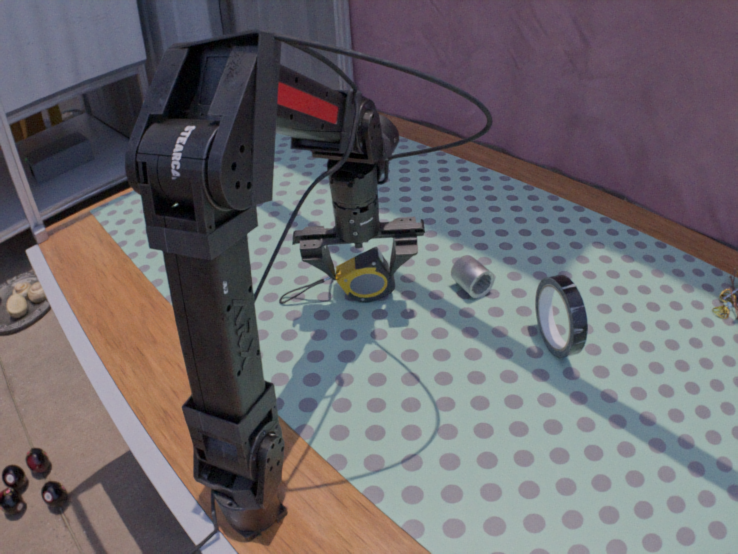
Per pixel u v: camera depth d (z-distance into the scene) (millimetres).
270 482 467
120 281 869
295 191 1080
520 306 768
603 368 660
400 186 1074
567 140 1060
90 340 751
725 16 683
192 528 513
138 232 991
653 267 825
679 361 656
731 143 783
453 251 886
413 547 490
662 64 820
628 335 704
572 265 840
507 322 742
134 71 2276
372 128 557
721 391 604
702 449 540
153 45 2455
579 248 877
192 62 368
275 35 330
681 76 800
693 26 737
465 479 548
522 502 519
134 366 706
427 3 1158
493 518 508
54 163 2481
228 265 373
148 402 653
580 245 884
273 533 507
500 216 967
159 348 734
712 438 549
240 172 337
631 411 600
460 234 925
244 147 336
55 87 2008
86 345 747
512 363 680
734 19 675
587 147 1028
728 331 691
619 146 978
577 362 673
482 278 797
